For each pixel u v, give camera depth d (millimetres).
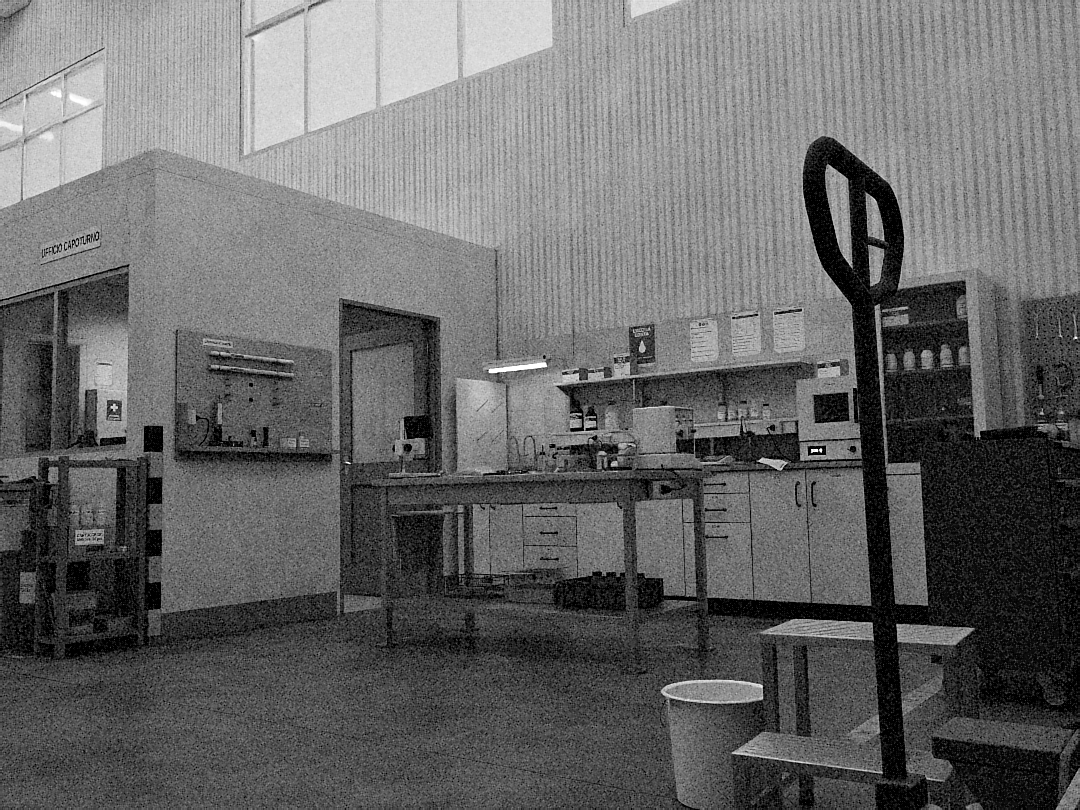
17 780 2684
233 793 2522
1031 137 5477
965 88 5698
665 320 6809
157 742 3069
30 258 6109
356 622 5848
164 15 10825
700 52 6769
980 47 5662
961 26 5732
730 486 5788
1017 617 3286
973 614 3369
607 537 6277
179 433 5303
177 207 5421
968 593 3382
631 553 4067
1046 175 5416
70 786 2616
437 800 2428
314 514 6063
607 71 7219
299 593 5924
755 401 6120
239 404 5651
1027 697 3431
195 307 5470
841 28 6174
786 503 5576
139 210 5397
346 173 8877
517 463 7501
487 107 7899
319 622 5885
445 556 7020
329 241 6323
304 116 9299
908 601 5279
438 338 7124
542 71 7592
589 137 7282
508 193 7723
